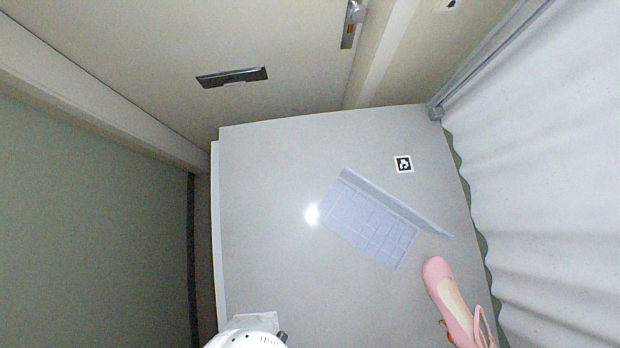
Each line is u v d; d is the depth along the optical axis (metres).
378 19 0.463
